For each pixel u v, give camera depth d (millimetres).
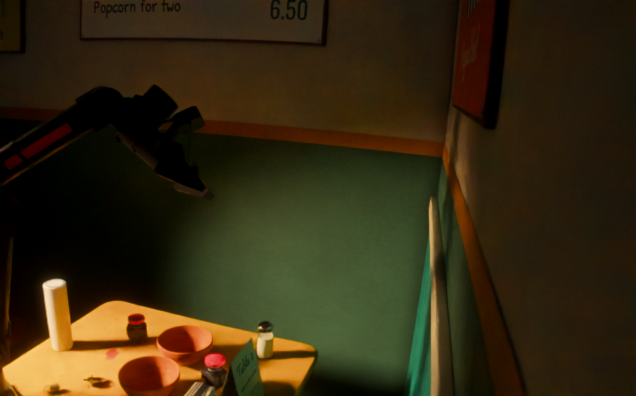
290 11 1272
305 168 1379
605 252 156
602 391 140
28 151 723
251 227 1457
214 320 1565
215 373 919
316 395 1555
